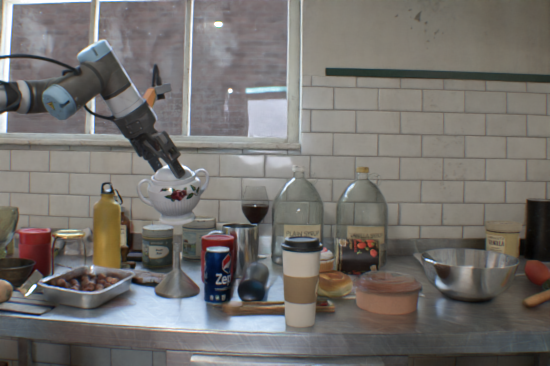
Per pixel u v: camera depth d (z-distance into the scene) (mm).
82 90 830
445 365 1613
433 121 1630
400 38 1642
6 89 827
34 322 918
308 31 1654
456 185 1624
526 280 1261
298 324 927
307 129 1645
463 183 1625
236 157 1653
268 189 1647
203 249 1219
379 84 1639
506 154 1621
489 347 885
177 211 980
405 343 891
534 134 1616
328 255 1180
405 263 1498
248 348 902
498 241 1450
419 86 1634
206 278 1063
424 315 992
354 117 1641
